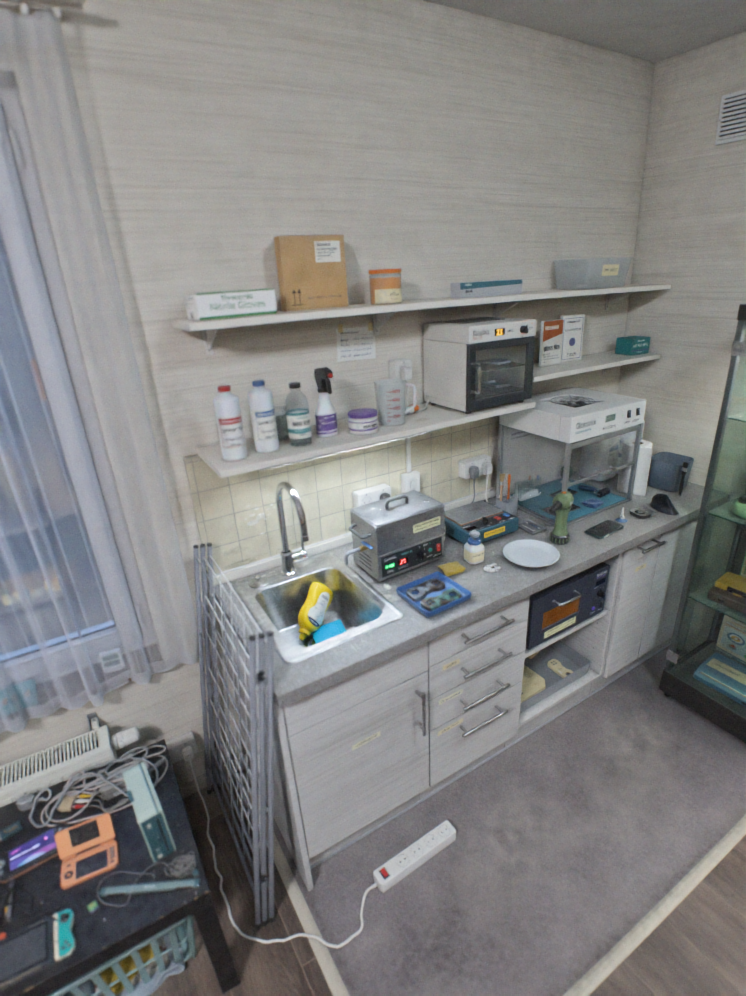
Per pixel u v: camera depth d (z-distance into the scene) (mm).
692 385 2233
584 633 2230
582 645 2257
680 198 2077
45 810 1428
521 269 2001
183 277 1408
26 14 1034
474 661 1678
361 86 1483
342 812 1579
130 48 1186
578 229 2087
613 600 2064
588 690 2297
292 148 1443
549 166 1915
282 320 1367
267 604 1715
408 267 1750
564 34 1749
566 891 1580
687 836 1709
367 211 1614
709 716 2107
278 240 1428
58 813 1424
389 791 1668
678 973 1361
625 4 1547
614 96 1968
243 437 1432
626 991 1334
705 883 1568
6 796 1453
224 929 1531
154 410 1479
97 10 1132
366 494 1896
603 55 1881
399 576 1726
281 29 1332
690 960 1386
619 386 2539
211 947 1291
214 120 1324
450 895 1591
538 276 2057
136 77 1211
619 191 2139
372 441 1576
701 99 1915
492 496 2289
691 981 1341
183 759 1911
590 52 1847
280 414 1570
